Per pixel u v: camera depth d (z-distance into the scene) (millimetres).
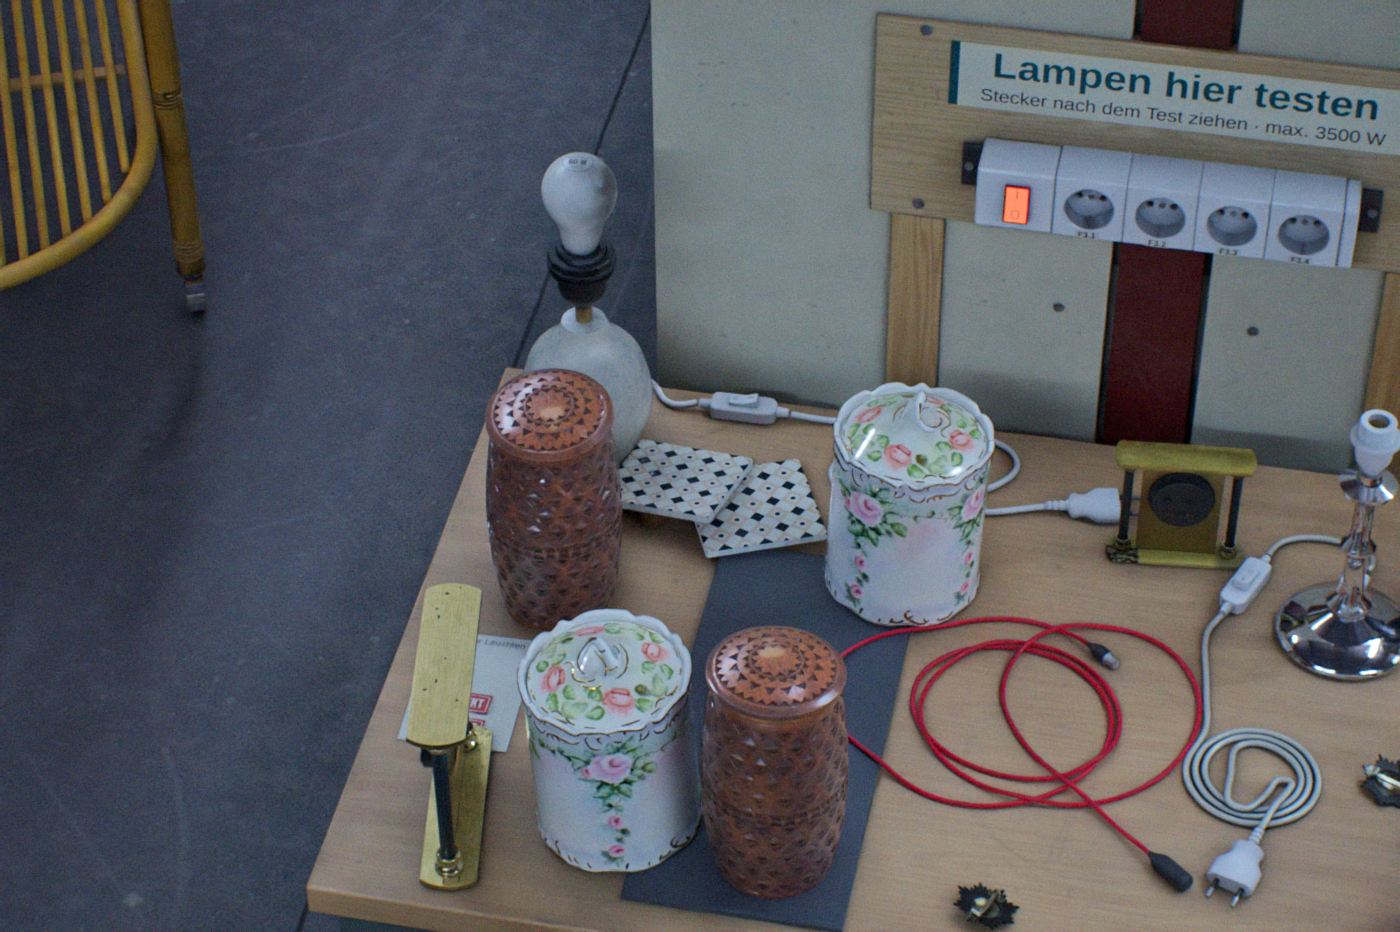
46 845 3558
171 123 4037
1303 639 2614
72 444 4037
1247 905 2431
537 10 4714
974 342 2828
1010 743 2553
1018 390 2852
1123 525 2687
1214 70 2594
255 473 3995
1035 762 2538
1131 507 2749
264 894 3504
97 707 3709
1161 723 2567
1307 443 2824
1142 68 2607
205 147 4481
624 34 4667
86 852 3550
